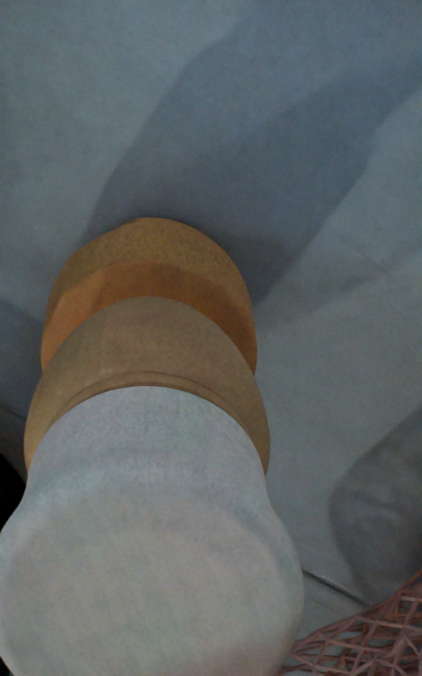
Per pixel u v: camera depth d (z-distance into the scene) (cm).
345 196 22.6
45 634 16.3
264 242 22.9
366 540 25.6
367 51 21.6
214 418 17.5
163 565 15.9
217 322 21.2
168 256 20.8
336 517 25.3
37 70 21.6
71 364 18.5
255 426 18.7
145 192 22.5
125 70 21.6
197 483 15.5
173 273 20.8
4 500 23.4
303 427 24.5
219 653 16.4
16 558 15.8
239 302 21.1
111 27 21.3
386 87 21.8
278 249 23.0
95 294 20.9
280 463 24.8
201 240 21.8
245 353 21.4
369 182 22.5
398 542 25.6
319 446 24.7
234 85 21.8
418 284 23.3
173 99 21.8
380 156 22.3
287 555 15.9
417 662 25.5
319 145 22.2
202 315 20.0
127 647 16.4
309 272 23.2
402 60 21.6
